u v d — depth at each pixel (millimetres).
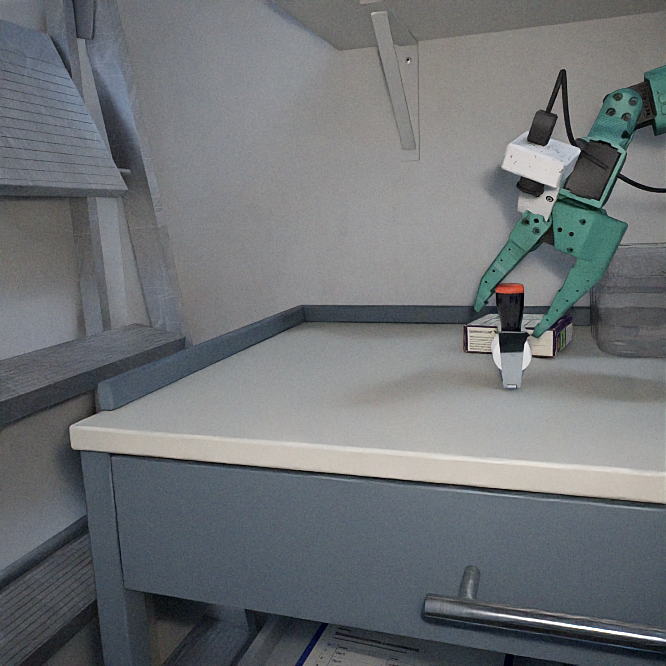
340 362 605
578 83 745
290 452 394
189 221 933
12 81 693
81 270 861
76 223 847
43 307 829
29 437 811
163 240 851
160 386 531
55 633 602
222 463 421
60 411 862
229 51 868
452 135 799
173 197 934
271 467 401
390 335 731
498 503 361
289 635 780
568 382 505
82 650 914
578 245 440
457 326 772
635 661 353
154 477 432
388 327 784
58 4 789
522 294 479
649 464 340
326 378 547
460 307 782
